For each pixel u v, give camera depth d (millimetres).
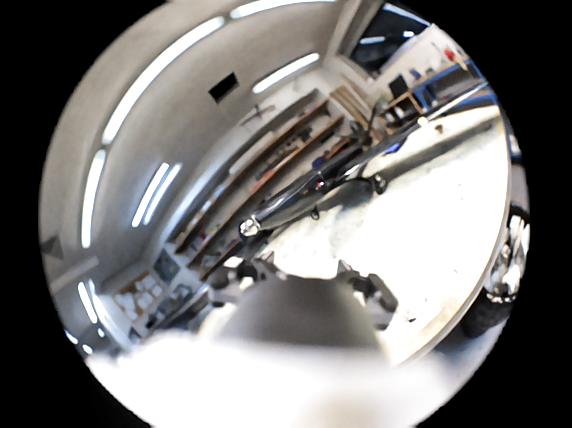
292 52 1118
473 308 106
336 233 491
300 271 472
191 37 308
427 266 157
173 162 1542
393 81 1035
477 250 80
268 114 1992
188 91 843
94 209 652
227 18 306
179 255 2600
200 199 2544
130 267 2014
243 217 2745
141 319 1502
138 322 1396
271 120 2069
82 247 556
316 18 548
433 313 98
